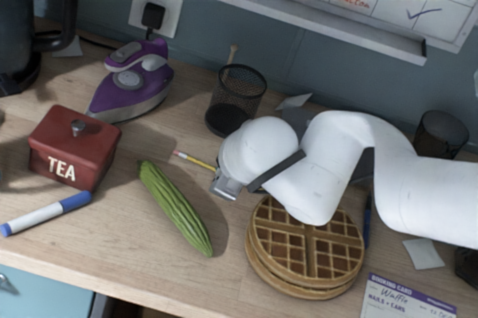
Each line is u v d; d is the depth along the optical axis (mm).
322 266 1109
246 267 1122
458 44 1295
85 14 1392
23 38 1203
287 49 1376
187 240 1128
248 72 1302
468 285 1214
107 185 1161
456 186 766
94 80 1319
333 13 1293
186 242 1125
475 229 746
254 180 955
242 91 1404
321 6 1287
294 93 1437
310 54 1376
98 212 1121
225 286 1088
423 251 1228
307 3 1288
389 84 1392
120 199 1149
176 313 1064
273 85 1432
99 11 1384
